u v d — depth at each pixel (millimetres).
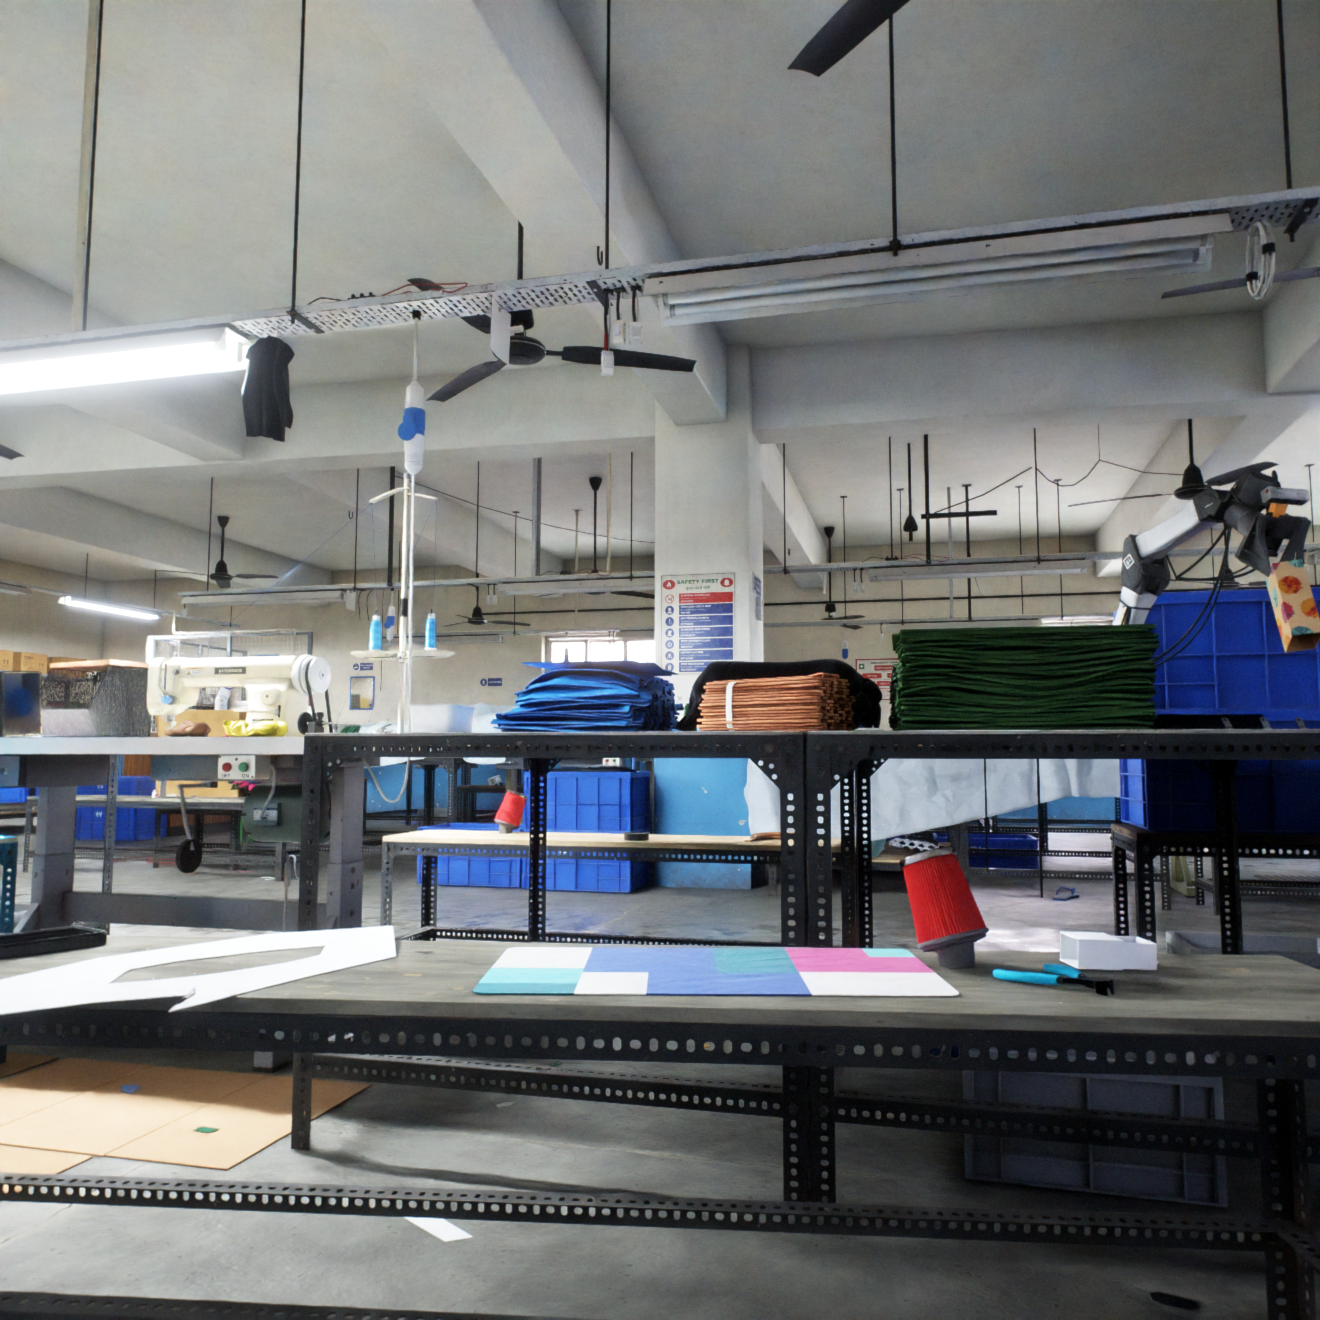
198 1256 1516
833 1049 1071
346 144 4043
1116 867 3129
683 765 5856
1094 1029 1051
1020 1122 1633
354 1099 2209
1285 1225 1329
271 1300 1394
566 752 1869
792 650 11839
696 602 5916
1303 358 4999
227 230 4708
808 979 1210
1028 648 1766
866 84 3676
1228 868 2682
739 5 3291
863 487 9183
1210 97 3745
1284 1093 1361
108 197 4431
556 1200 1399
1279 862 7225
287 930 2797
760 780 5435
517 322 4125
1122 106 3798
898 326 5744
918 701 1758
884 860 5307
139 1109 2132
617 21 3363
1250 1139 1553
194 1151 1906
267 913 2816
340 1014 1119
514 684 12633
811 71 2254
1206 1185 1690
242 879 6116
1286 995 1145
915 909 1315
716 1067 2441
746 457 5922
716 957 1342
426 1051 1105
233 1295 1406
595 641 12602
